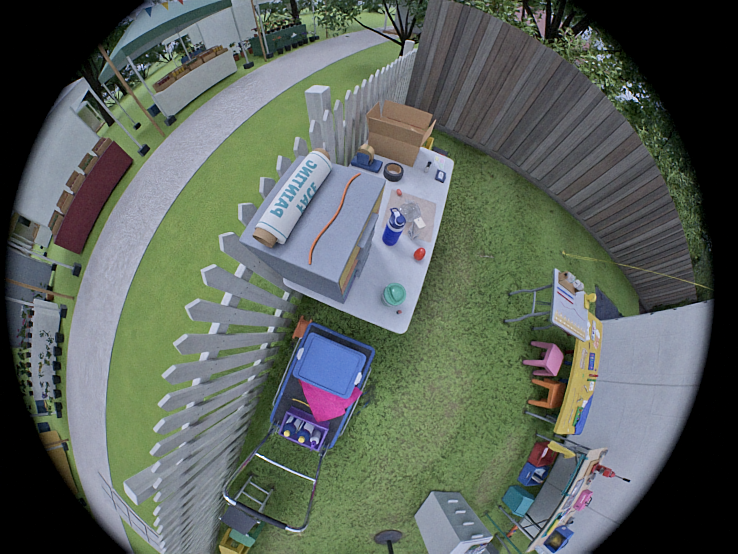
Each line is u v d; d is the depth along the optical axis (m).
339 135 0.851
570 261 1.783
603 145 0.829
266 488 1.073
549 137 1.293
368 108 0.990
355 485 1.144
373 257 0.857
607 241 1.743
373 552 0.871
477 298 1.564
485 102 1.413
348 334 1.463
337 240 0.436
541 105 1.036
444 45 0.984
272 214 0.378
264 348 1.118
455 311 1.546
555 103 0.903
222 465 0.804
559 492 0.708
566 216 1.982
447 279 1.612
